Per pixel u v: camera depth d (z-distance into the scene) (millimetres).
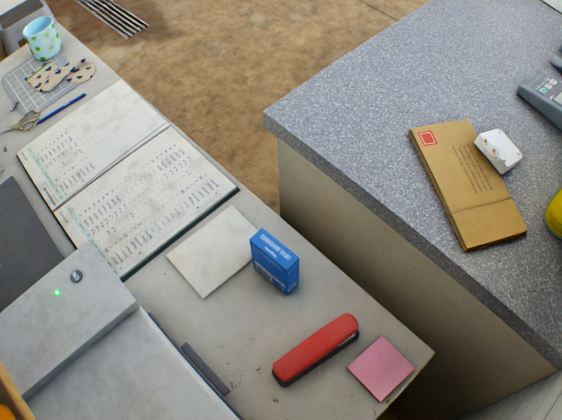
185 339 736
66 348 535
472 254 637
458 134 732
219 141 1908
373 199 694
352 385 693
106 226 832
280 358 677
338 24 2301
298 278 760
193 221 841
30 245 797
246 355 722
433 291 726
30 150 931
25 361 524
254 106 2003
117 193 868
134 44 2265
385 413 1356
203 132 1935
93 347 557
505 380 715
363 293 771
